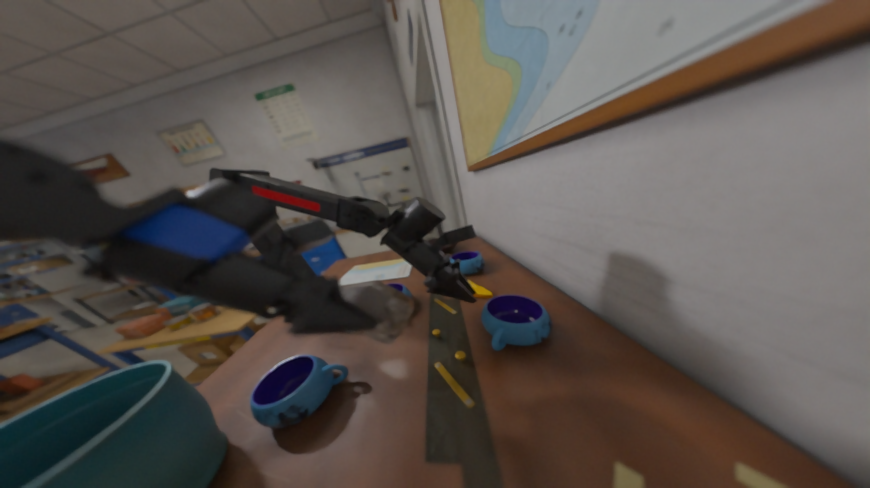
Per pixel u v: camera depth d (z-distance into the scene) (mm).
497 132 462
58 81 1889
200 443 221
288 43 2008
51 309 3230
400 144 2466
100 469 155
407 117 2361
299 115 2342
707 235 187
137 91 2183
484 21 383
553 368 270
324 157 2565
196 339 1047
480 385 270
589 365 264
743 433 178
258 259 175
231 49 1959
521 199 491
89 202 106
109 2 1396
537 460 190
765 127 141
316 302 146
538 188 413
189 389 237
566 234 373
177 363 1775
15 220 91
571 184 326
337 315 178
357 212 287
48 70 1767
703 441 179
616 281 299
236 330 975
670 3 152
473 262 561
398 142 2455
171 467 192
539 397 240
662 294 242
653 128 202
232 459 248
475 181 786
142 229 131
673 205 205
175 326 1100
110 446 161
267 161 2583
